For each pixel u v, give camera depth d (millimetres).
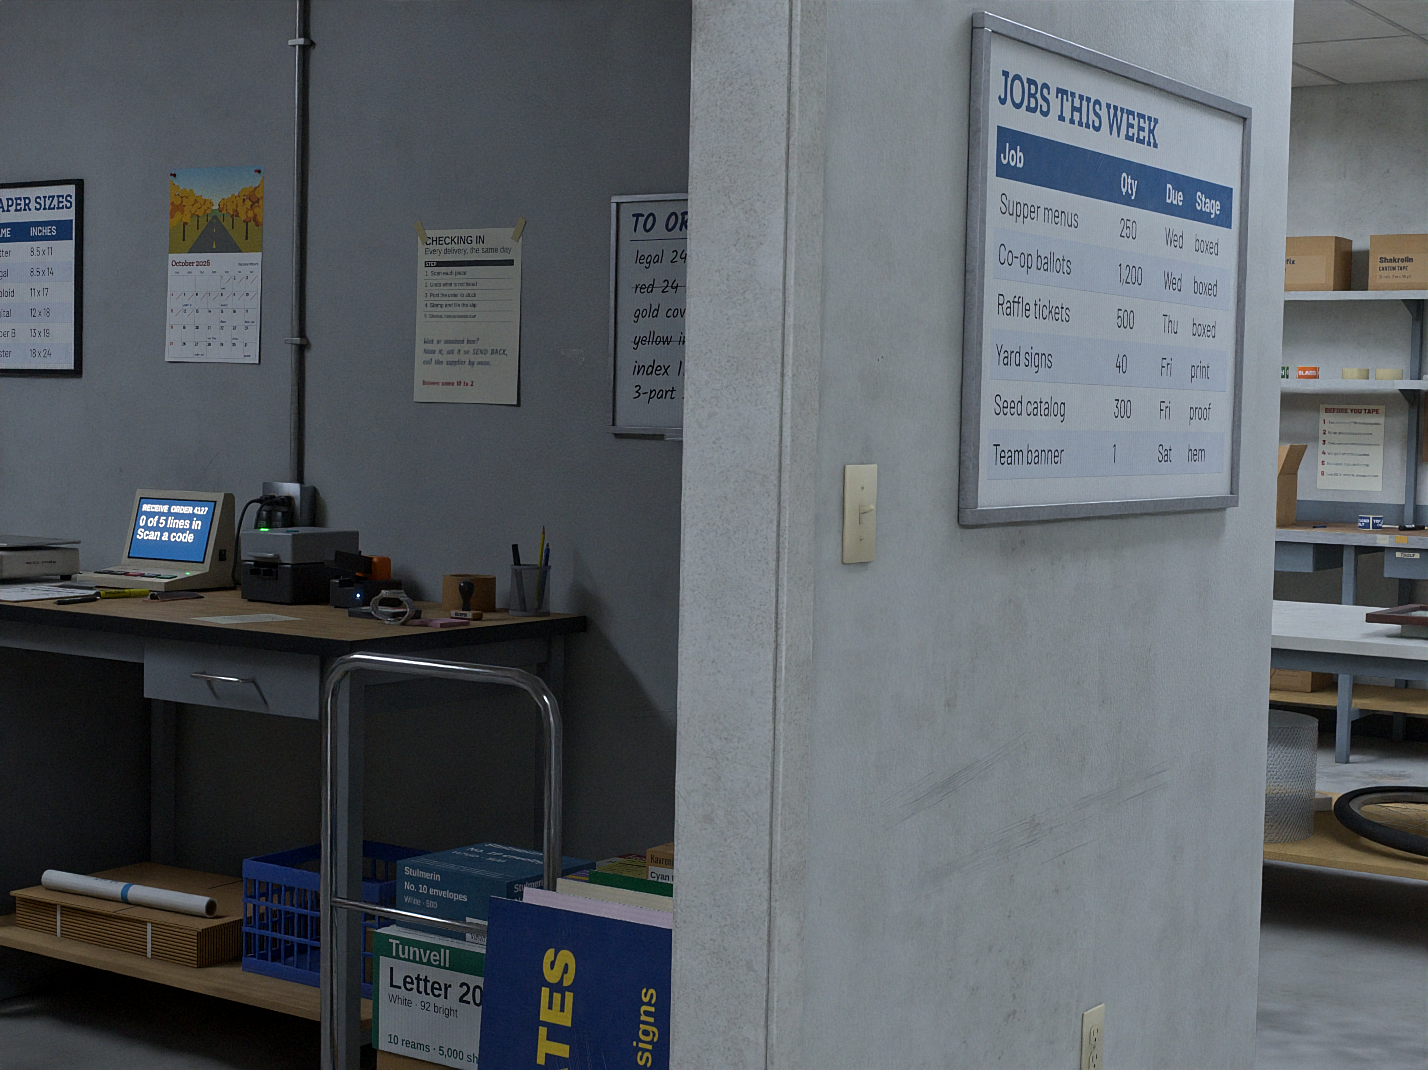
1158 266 3258
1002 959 2968
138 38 5114
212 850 5073
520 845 4563
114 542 5220
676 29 4272
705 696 2496
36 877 4855
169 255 5078
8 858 4789
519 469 4528
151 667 4195
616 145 4362
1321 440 9401
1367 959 5437
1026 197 2884
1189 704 3480
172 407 5093
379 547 4750
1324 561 8724
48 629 4379
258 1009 4774
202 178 5011
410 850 4454
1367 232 9261
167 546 4876
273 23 4871
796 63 2406
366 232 4739
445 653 4143
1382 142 9211
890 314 2625
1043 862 3060
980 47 2751
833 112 2493
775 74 2415
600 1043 2900
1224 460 3520
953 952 2847
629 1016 2877
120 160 5162
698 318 2483
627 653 4392
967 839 2863
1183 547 3426
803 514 2461
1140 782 3332
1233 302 3518
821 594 2526
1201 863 3560
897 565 2670
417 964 3634
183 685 4148
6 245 5386
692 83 2483
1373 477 9282
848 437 2558
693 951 2519
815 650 2521
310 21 4808
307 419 4855
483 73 4543
